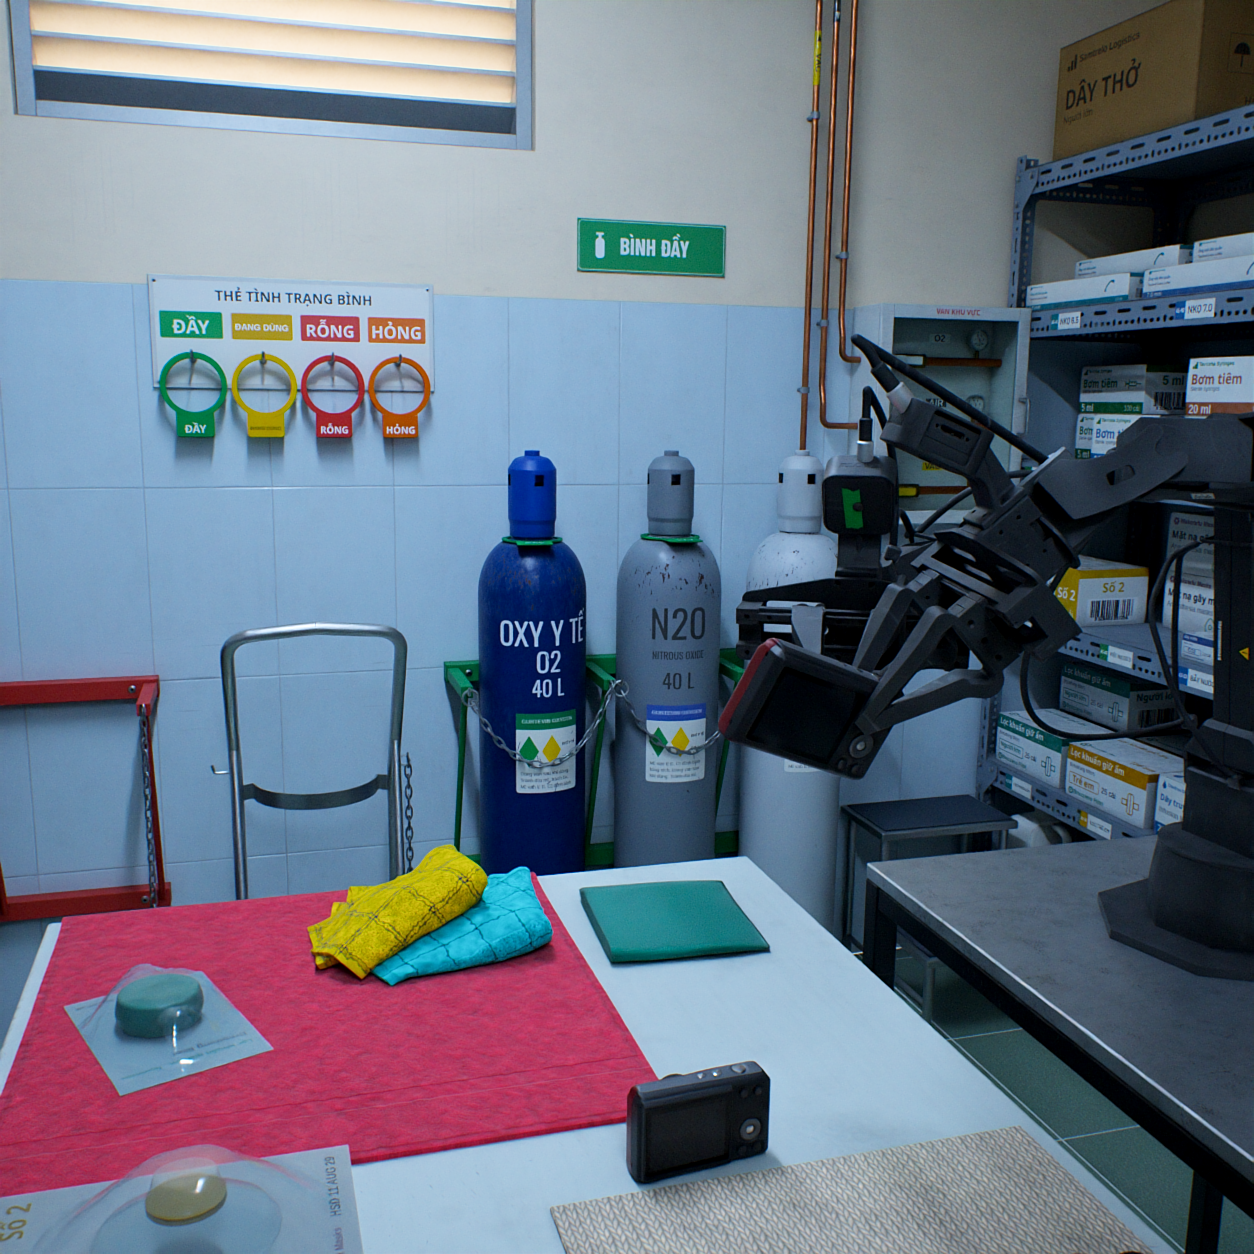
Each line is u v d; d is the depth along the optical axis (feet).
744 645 2.731
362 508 8.741
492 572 8.394
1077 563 2.213
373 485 8.735
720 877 4.265
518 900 3.677
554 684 8.437
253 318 8.298
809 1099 2.911
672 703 8.709
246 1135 2.717
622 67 8.714
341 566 8.771
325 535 8.702
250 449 8.460
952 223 9.628
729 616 9.677
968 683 2.149
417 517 8.861
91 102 8.092
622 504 9.272
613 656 9.342
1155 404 9.177
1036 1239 2.414
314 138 8.233
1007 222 9.758
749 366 9.362
